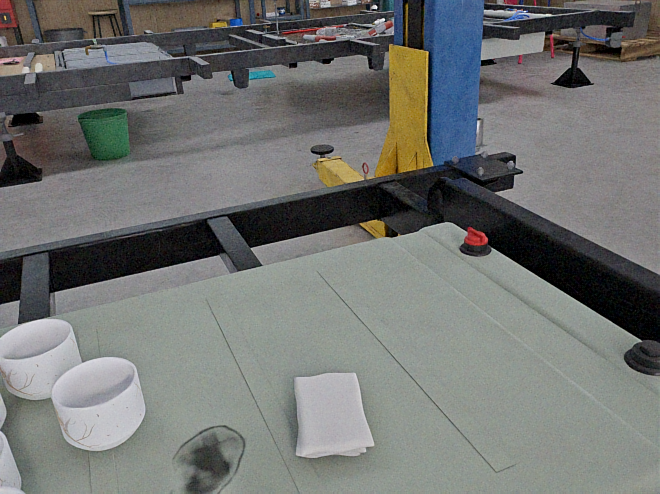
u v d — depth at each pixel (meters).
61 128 4.347
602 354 0.732
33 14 6.053
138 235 1.313
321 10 7.899
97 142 3.504
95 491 0.577
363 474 0.579
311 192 1.480
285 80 5.637
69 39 6.362
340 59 6.612
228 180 3.122
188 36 4.795
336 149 3.525
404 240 1.048
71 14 6.790
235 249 1.211
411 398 0.673
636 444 0.598
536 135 3.560
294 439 0.624
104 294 2.091
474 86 2.122
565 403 0.654
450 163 1.606
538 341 0.764
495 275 0.914
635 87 4.550
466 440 0.612
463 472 0.576
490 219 1.103
